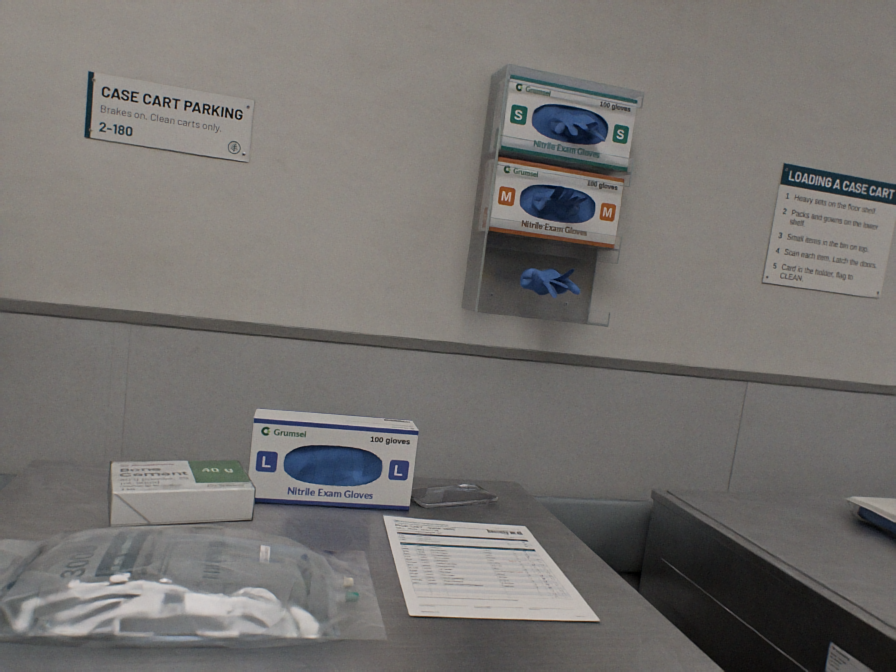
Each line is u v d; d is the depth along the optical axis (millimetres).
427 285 1259
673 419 1422
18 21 1049
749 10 1331
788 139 1392
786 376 1469
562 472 1378
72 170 1095
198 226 1152
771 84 1365
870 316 1503
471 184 1251
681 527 1268
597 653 710
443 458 1314
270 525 932
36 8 1052
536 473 1365
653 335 1384
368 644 673
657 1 1285
